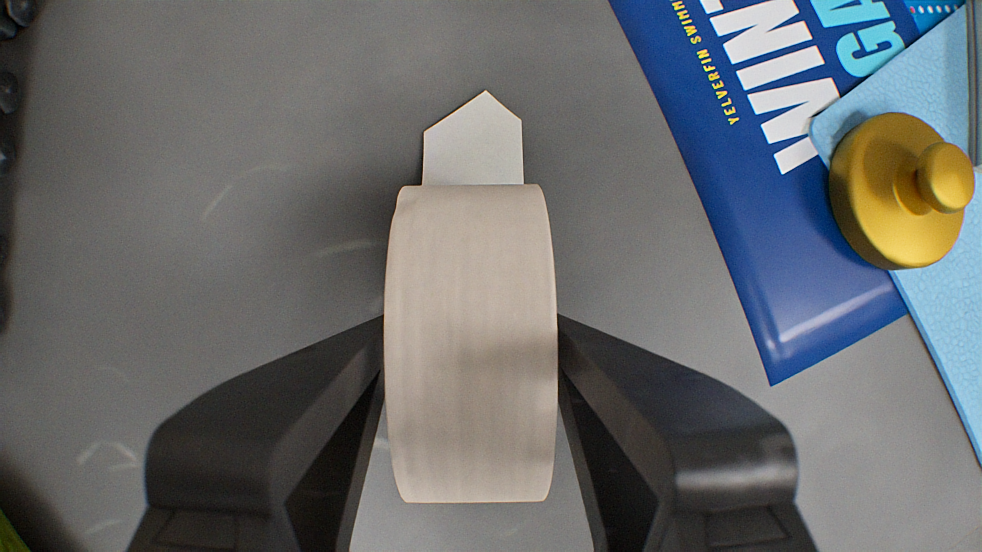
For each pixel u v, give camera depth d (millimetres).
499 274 124
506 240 128
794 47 217
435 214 135
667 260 213
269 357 211
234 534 67
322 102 215
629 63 216
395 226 132
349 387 105
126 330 212
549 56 216
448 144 211
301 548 99
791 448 71
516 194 143
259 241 213
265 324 212
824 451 211
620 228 214
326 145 215
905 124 194
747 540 67
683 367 99
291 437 77
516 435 123
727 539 67
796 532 67
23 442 209
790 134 215
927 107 212
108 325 212
